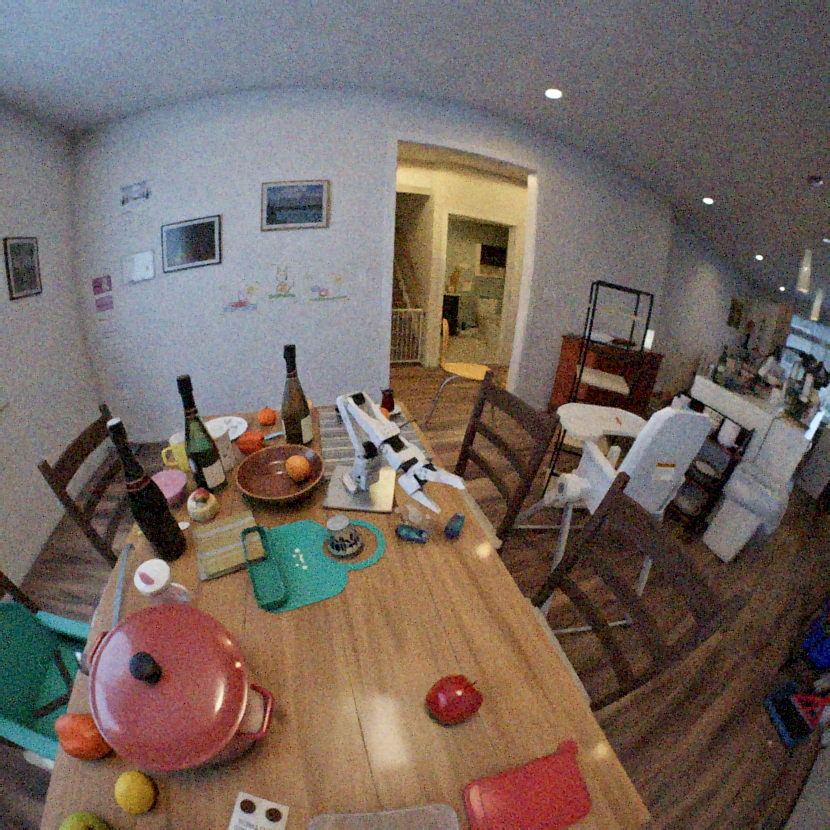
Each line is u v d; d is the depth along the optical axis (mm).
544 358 2772
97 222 1314
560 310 2568
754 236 1714
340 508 716
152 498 467
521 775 210
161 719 176
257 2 444
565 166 1894
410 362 4273
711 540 1259
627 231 2292
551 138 1747
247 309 1998
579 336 2557
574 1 350
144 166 1251
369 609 490
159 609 315
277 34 694
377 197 1833
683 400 1589
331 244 1932
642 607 439
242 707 230
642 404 2801
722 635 748
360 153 1643
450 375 3892
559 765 211
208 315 1937
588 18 414
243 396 2288
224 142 1364
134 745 138
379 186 1795
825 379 751
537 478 2047
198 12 397
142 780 131
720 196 1422
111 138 1022
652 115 919
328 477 824
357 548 596
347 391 2482
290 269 1947
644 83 677
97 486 692
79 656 228
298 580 531
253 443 861
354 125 1521
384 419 656
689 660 718
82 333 1632
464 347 5268
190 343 1988
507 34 678
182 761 147
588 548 610
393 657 408
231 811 148
